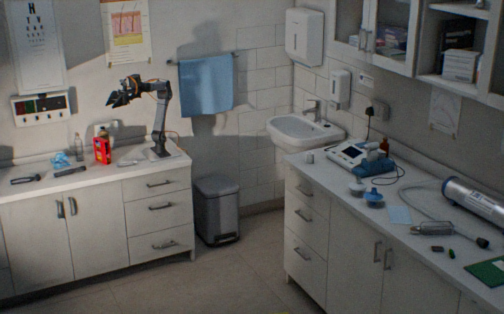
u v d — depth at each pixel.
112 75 3.831
